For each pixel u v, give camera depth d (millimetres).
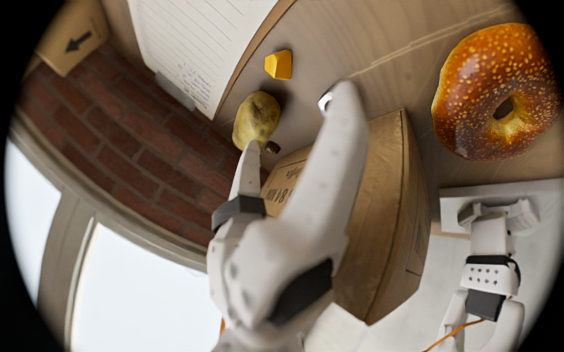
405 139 70
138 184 236
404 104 81
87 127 137
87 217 147
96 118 151
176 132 298
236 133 158
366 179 82
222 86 152
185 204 314
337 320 538
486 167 62
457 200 101
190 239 314
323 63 87
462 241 317
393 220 54
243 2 55
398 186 61
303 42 78
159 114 264
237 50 97
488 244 50
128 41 99
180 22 73
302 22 64
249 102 123
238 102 178
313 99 125
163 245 242
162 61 133
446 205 120
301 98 130
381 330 345
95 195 148
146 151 250
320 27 63
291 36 76
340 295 51
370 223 64
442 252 367
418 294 345
